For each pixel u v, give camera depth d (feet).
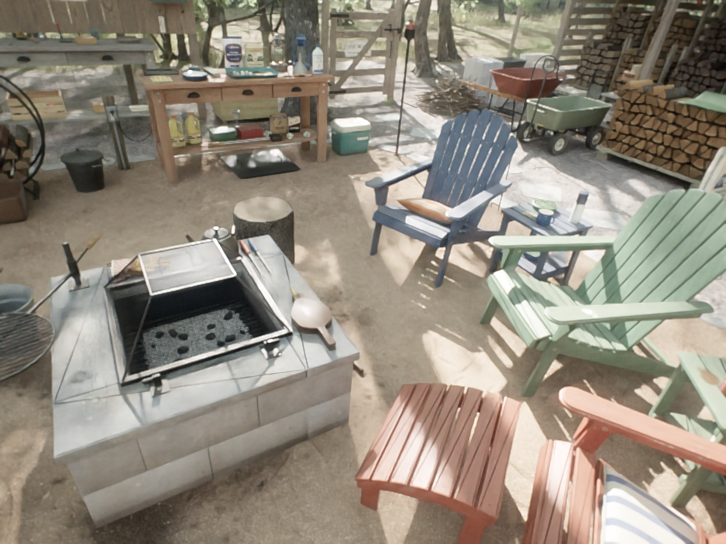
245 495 5.734
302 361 5.714
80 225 11.024
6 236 10.425
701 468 5.520
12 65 13.863
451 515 5.673
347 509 5.659
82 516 5.428
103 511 5.225
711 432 6.323
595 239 8.164
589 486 4.788
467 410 5.655
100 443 4.643
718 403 5.422
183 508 5.562
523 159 16.837
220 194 12.907
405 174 10.292
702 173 14.558
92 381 5.268
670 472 6.365
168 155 12.915
